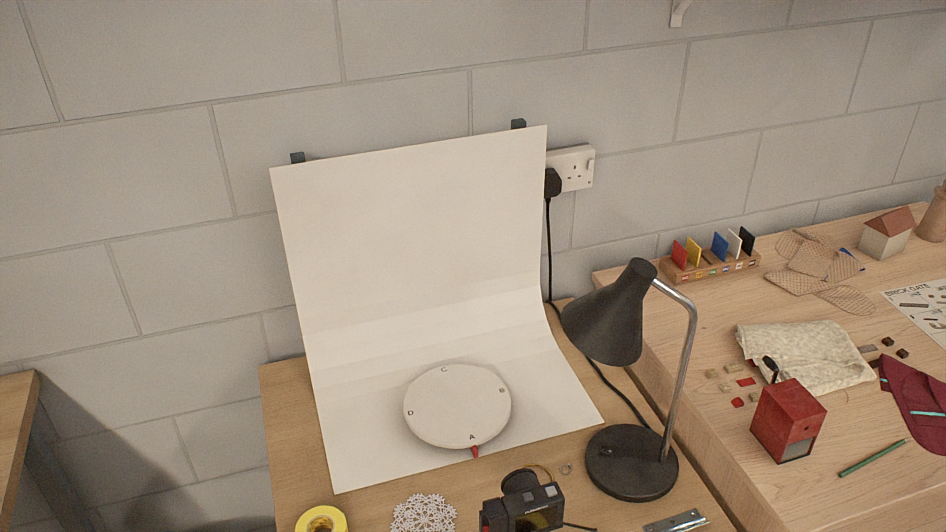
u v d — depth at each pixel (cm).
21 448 120.6
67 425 144.1
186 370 145.7
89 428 146.2
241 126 121.1
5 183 114.0
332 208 127.3
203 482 164.8
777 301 150.3
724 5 136.8
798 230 169.6
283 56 116.7
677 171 156.5
